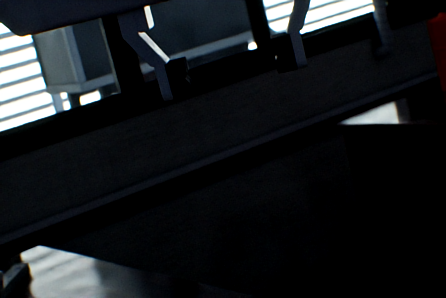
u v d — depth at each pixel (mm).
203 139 3702
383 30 4082
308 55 3957
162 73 487
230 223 3776
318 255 4012
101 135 3473
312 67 3977
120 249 3522
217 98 3733
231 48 4125
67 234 3396
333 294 4046
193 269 3690
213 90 3722
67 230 3396
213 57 4077
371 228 3115
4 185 3283
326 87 4018
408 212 2936
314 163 3992
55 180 3381
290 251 3934
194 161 3683
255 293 3846
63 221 3400
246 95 3805
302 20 479
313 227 3995
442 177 2779
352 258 4111
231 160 3758
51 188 3374
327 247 4037
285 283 3924
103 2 472
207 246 3721
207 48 4060
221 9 4108
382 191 3002
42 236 3346
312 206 3990
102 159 3476
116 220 3511
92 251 3462
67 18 474
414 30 4276
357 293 4116
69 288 2059
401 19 4226
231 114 3769
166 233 3623
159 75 487
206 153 3711
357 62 4105
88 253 3454
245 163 3794
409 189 2907
